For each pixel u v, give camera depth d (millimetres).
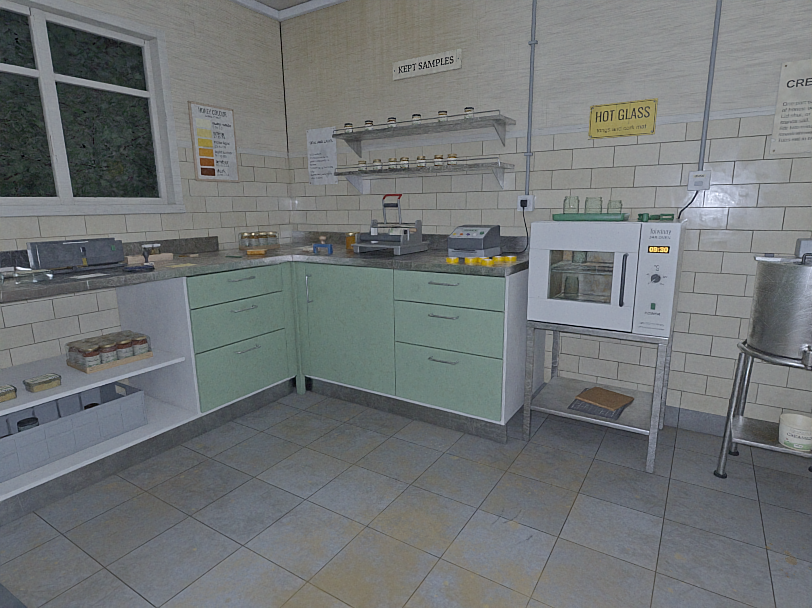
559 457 2131
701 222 2181
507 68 2527
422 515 1745
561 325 2083
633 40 2198
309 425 2474
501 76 2552
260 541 1621
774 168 2006
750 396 2202
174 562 1530
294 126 3403
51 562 1537
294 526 1694
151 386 2525
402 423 2483
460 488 1908
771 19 1929
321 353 2742
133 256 2382
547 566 1492
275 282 2640
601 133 2332
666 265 1824
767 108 1980
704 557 1521
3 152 2852
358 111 3085
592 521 1700
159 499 1862
